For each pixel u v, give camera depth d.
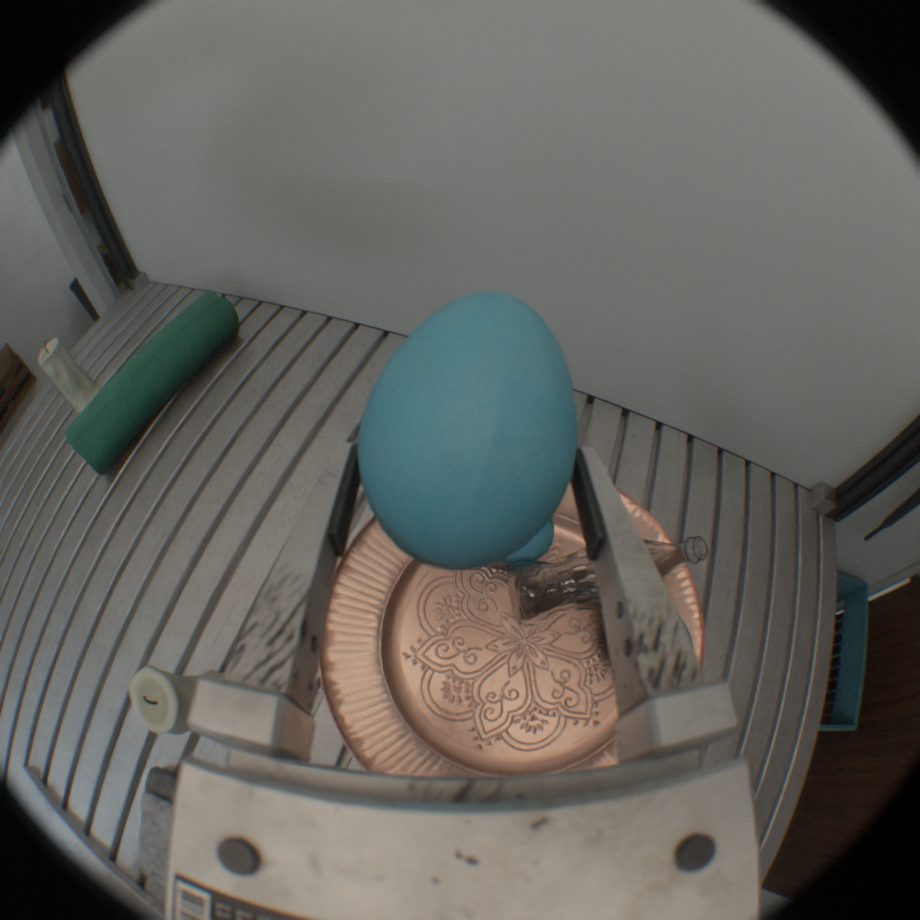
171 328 0.402
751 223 0.216
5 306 0.991
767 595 0.337
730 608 0.324
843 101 0.093
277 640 0.070
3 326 1.021
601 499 0.100
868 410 0.265
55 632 0.276
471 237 0.340
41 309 1.230
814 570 0.337
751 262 0.241
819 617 0.309
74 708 0.239
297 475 0.388
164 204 0.406
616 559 0.086
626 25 0.135
